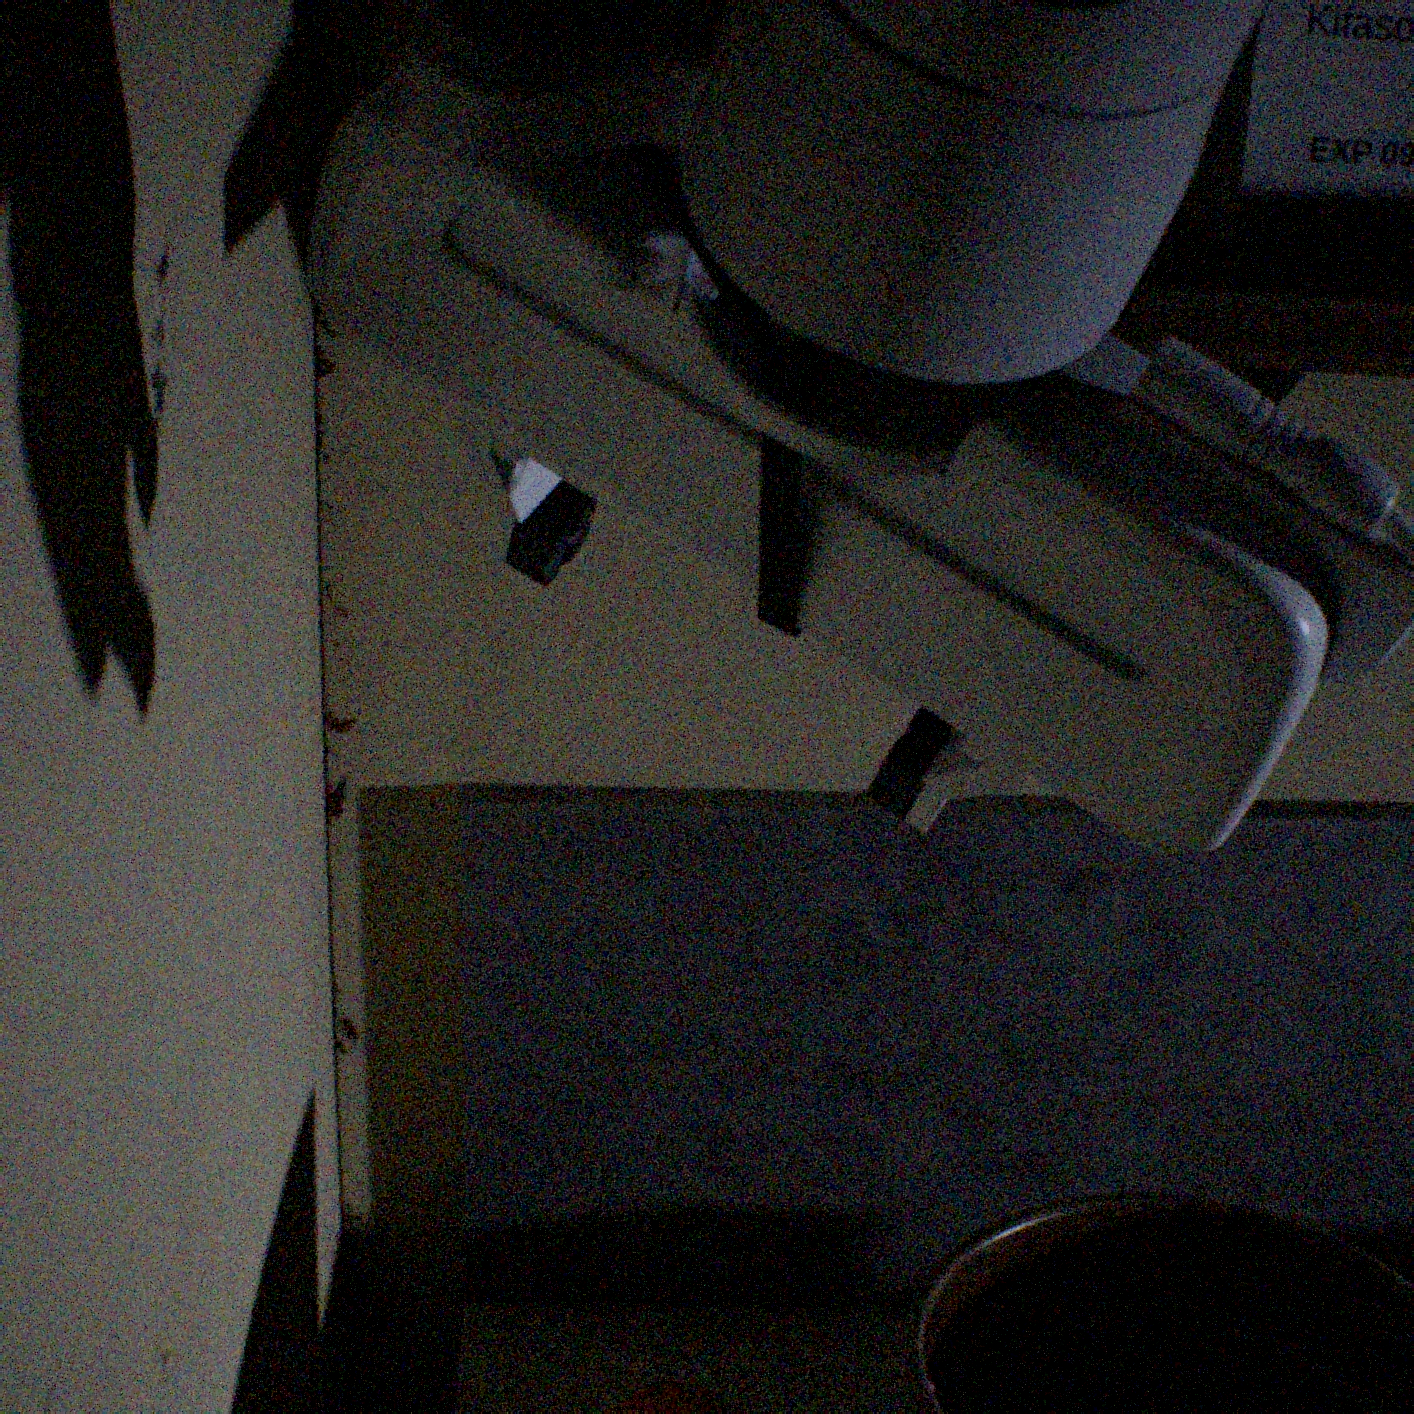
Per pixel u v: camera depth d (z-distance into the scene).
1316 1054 0.824
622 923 0.792
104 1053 0.437
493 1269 0.848
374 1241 0.862
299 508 0.703
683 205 0.339
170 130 0.477
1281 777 0.797
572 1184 0.834
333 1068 0.826
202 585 0.537
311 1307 0.767
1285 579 0.337
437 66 0.310
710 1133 0.827
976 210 0.293
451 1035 0.827
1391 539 0.337
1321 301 0.514
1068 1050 0.819
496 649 0.769
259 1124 0.644
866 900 0.792
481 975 0.798
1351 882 0.796
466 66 0.310
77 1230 0.414
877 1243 0.849
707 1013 0.807
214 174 0.532
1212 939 0.803
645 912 0.791
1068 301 0.312
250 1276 0.629
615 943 0.795
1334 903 0.799
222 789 0.572
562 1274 0.850
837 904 0.792
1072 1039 0.817
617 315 0.372
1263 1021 0.817
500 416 0.403
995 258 0.300
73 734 0.407
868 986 0.805
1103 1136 0.834
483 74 0.309
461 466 0.743
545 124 0.318
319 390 0.731
